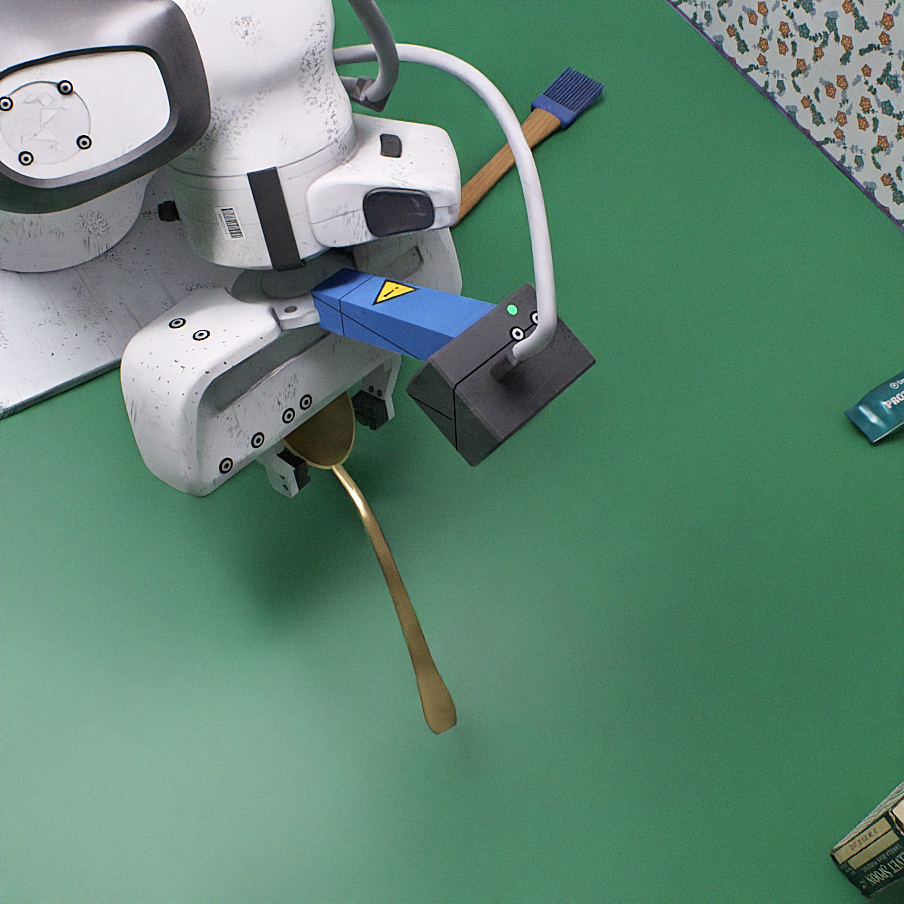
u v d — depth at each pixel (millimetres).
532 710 720
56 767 680
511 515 787
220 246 532
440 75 991
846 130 950
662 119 987
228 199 513
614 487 804
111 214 847
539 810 690
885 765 720
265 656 724
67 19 432
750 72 1015
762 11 971
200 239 537
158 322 563
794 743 723
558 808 692
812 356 874
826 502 812
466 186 918
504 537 778
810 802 705
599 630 750
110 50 437
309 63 491
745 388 854
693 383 853
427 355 523
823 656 754
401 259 621
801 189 960
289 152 503
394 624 741
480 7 1039
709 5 1021
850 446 837
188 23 456
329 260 600
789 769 715
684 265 908
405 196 527
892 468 830
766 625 761
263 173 503
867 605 775
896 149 914
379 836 675
